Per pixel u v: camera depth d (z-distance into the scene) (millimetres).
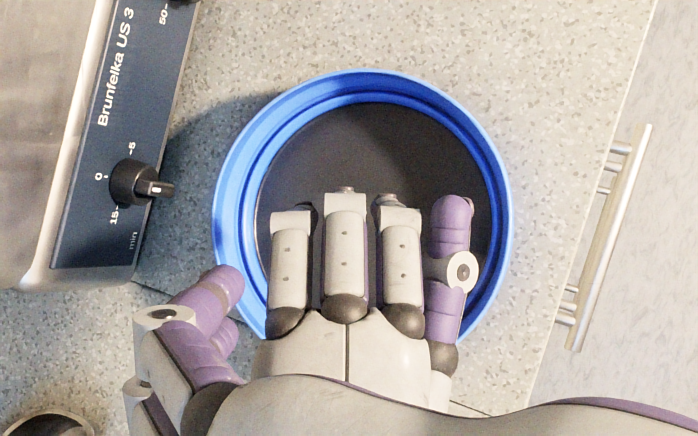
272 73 467
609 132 402
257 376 274
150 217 492
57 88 367
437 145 428
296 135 458
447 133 427
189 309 203
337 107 447
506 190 384
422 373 273
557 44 412
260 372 273
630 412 117
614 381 1235
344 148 445
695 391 1196
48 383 513
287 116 449
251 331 466
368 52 447
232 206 454
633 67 399
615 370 1235
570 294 1262
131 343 493
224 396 153
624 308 1234
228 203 452
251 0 473
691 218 1206
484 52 425
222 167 438
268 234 461
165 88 447
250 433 139
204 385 159
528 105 416
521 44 418
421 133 432
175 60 449
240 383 164
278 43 466
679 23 1222
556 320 512
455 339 302
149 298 490
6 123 343
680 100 1217
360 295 281
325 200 309
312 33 459
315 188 450
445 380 293
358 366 266
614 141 504
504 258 383
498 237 408
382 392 266
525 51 417
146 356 184
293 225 306
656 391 1214
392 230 302
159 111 448
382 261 295
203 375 162
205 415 150
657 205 1223
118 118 413
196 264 480
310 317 274
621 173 502
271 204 461
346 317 272
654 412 118
